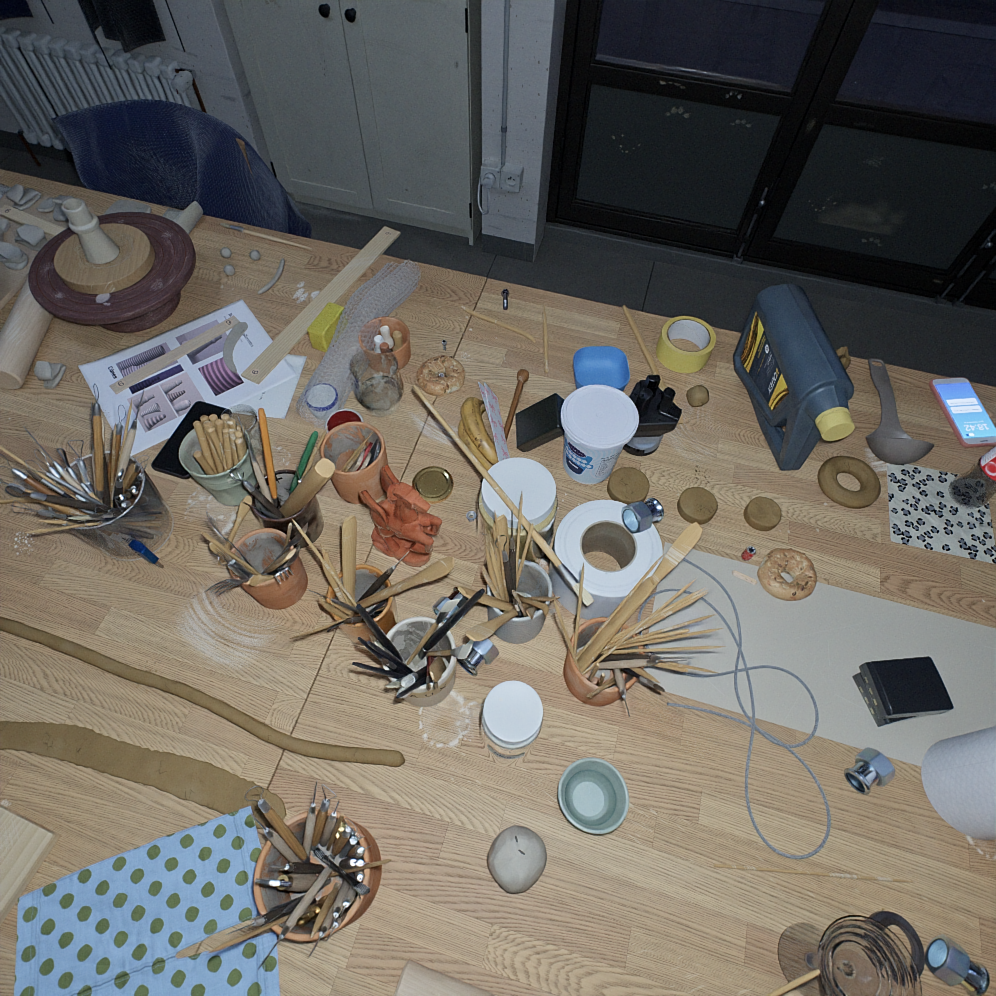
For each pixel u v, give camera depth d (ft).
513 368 4.053
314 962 2.541
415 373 4.019
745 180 7.383
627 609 2.769
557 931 2.603
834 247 7.748
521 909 2.637
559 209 8.276
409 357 4.039
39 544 3.403
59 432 3.754
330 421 3.613
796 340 3.339
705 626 3.236
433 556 3.406
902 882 2.704
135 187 5.194
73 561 3.358
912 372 4.088
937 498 3.630
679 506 3.523
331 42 6.767
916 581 3.382
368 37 6.644
